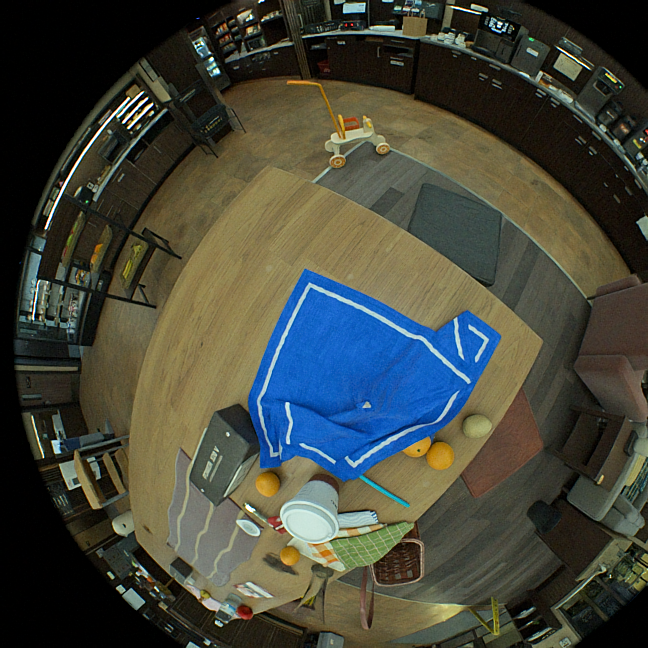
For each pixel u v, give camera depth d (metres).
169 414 0.352
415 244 0.378
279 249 0.378
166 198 1.413
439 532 1.180
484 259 0.646
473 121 1.438
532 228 1.354
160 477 0.334
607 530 0.517
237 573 0.308
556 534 0.849
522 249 1.337
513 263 1.327
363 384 0.327
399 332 0.365
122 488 0.695
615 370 0.734
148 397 0.354
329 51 0.983
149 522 0.307
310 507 0.233
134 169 0.847
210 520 0.327
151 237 1.008
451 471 0.347
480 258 0.646
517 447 0.597
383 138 1.318
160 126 0.853
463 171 1.390
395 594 1.100
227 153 1.438
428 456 0.317
